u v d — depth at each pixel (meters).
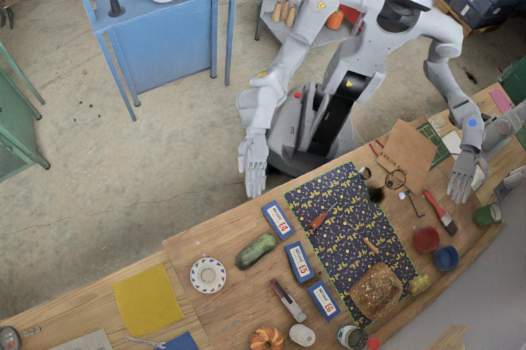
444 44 0.786
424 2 0.653
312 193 0.965
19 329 0.779
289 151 1.612
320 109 1.351
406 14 0.735
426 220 0.977
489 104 1.442
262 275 0.852
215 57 1.967
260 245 0.835
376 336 0.780
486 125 1.285
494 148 1.308
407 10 0.730
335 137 1.428
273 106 0.783
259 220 0.913
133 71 1.718
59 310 0.833
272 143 1.588
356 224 0.942
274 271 0.860
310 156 1.674
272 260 0.872
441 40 0.773
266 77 0.780
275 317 0.810
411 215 0.977
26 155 1.525
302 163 1.627
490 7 2.424
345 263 0.890
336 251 0.902
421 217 0.979
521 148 1.359
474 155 0.806
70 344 0.792
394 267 0.900
